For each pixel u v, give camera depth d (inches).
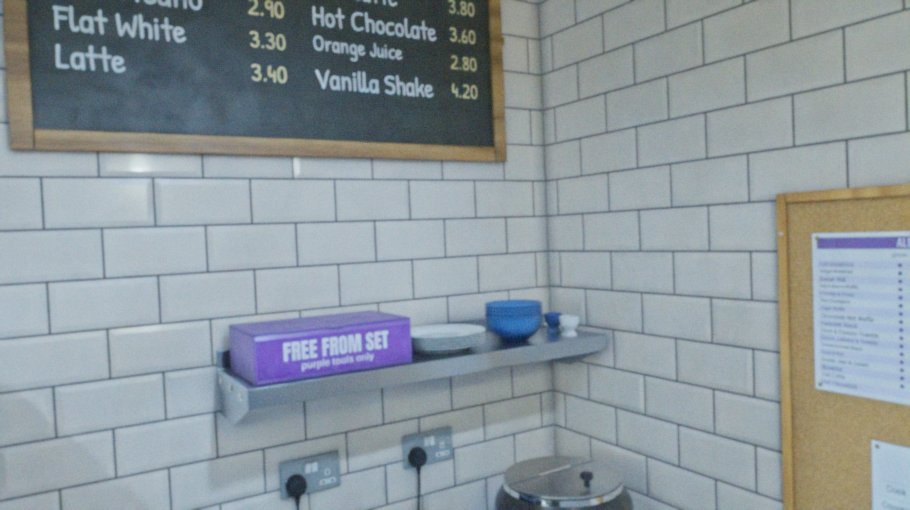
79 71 51.73
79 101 51.74
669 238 61.89
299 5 60.95
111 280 53.47
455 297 70.50
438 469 69.40
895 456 45.48
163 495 55.48
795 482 51.88
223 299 58.00
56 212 51.38
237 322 58.63
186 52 55.85
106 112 52.73
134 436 54.30
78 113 51.71
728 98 55.85
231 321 58.38
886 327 45.60
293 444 61.38
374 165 65.55
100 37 52.48
